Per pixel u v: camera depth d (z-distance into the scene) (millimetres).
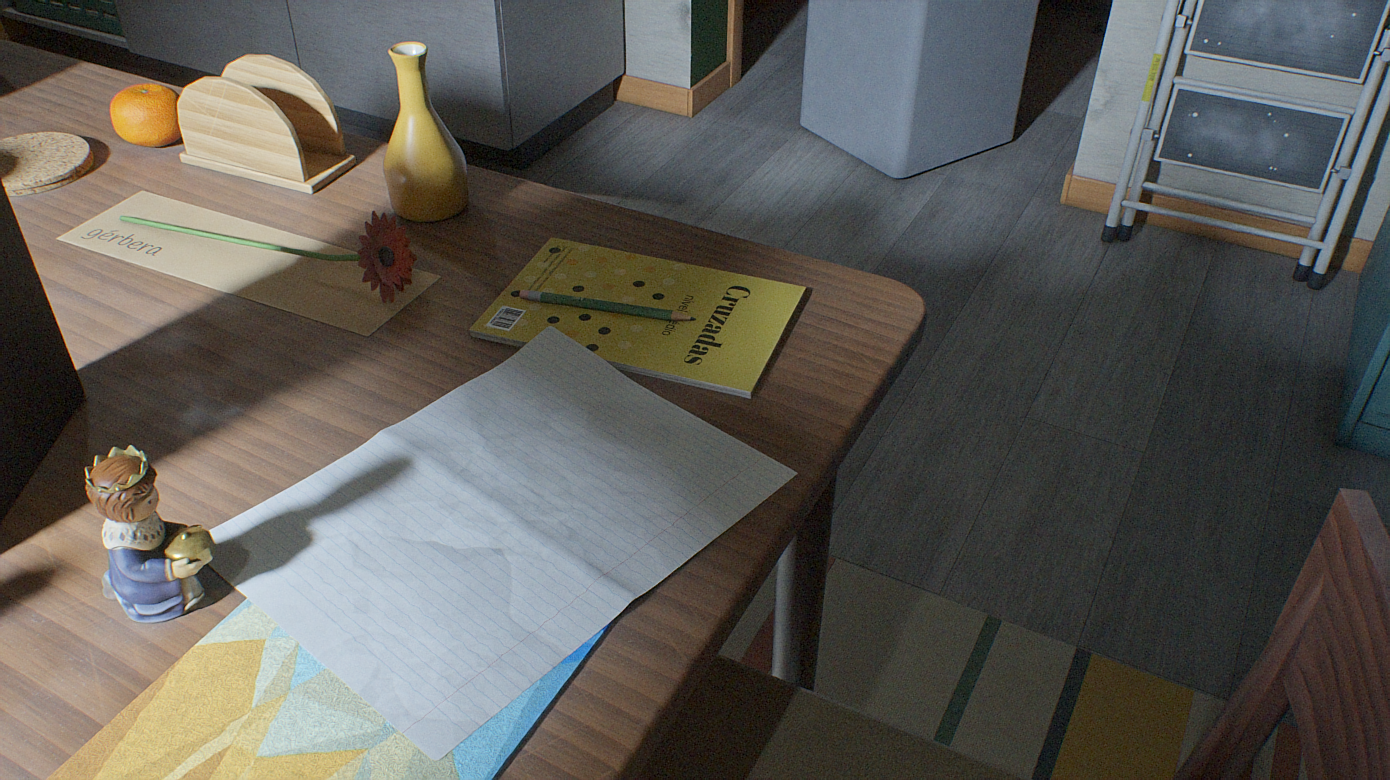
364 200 984
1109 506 1785
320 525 678
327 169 1008
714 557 665
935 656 1551
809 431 753
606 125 2804
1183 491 1813
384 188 1001
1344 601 623
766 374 800
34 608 631
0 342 678
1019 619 1608
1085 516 1768
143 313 851
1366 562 603
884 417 1948
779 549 687
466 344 824
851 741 903
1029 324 2165
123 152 1049
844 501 1789
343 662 600
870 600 1627
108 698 586
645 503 694
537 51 2497
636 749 567
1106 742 1449
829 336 836
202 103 984
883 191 2560
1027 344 2115
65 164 1005
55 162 1007
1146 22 2250
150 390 780
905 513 1769
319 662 601
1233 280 2289
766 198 2530
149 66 3018
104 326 837
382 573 649
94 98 1137
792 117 2848
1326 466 1862
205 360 807
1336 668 624
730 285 876
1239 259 2351
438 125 926
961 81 2517
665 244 933
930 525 1750
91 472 580
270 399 774
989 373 2046
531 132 2570
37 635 617
